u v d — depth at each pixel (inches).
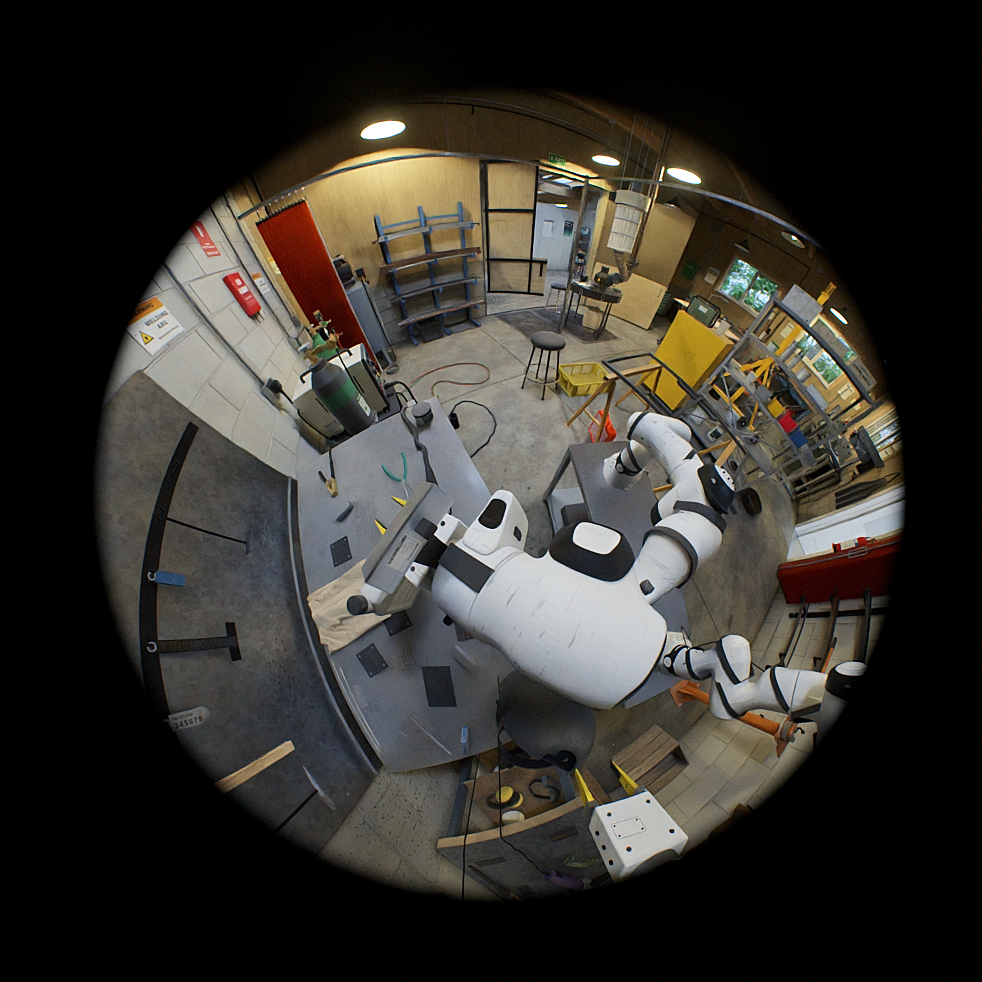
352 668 17.32
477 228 62.12
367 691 16.25
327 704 13.88
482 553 6.04
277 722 7.08
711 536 8.91
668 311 150.72
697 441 73.32
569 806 8.90
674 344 58.98
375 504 26.16
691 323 47.13
